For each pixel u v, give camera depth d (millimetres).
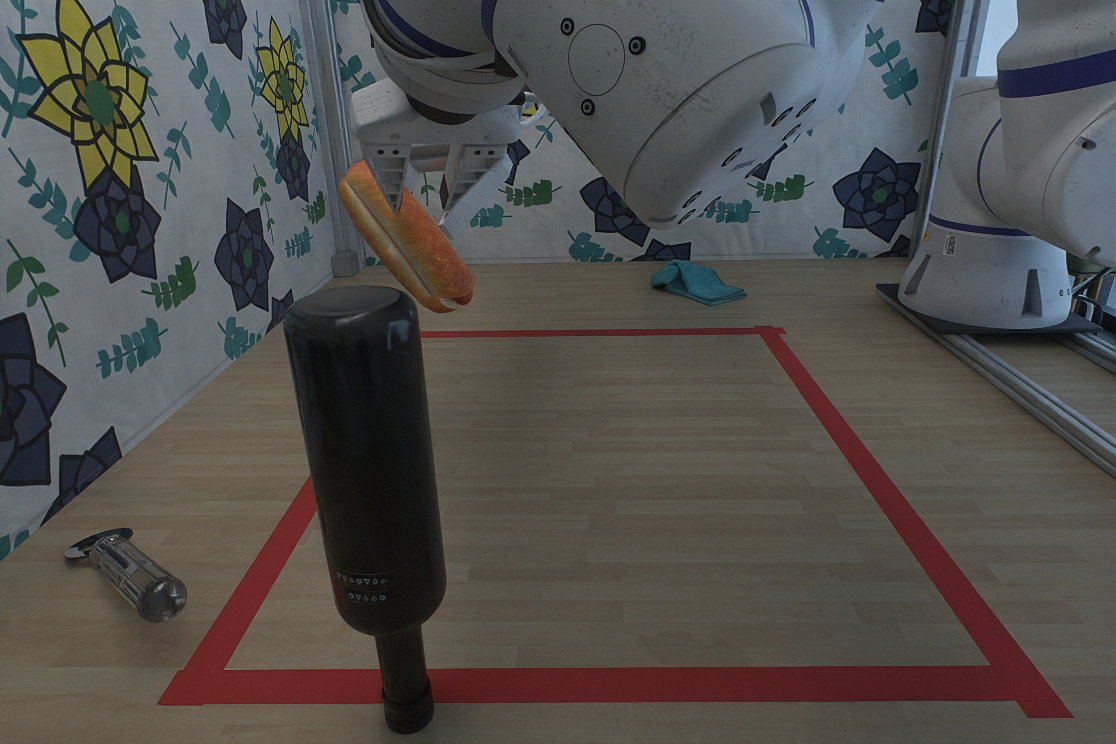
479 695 408
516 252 1299
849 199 1242
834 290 1106
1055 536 530
